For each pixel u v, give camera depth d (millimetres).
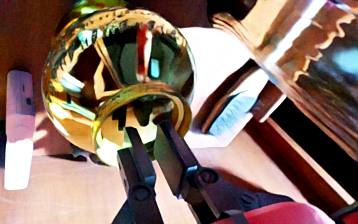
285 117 1900
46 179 281
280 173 466
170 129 135
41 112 252
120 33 133
